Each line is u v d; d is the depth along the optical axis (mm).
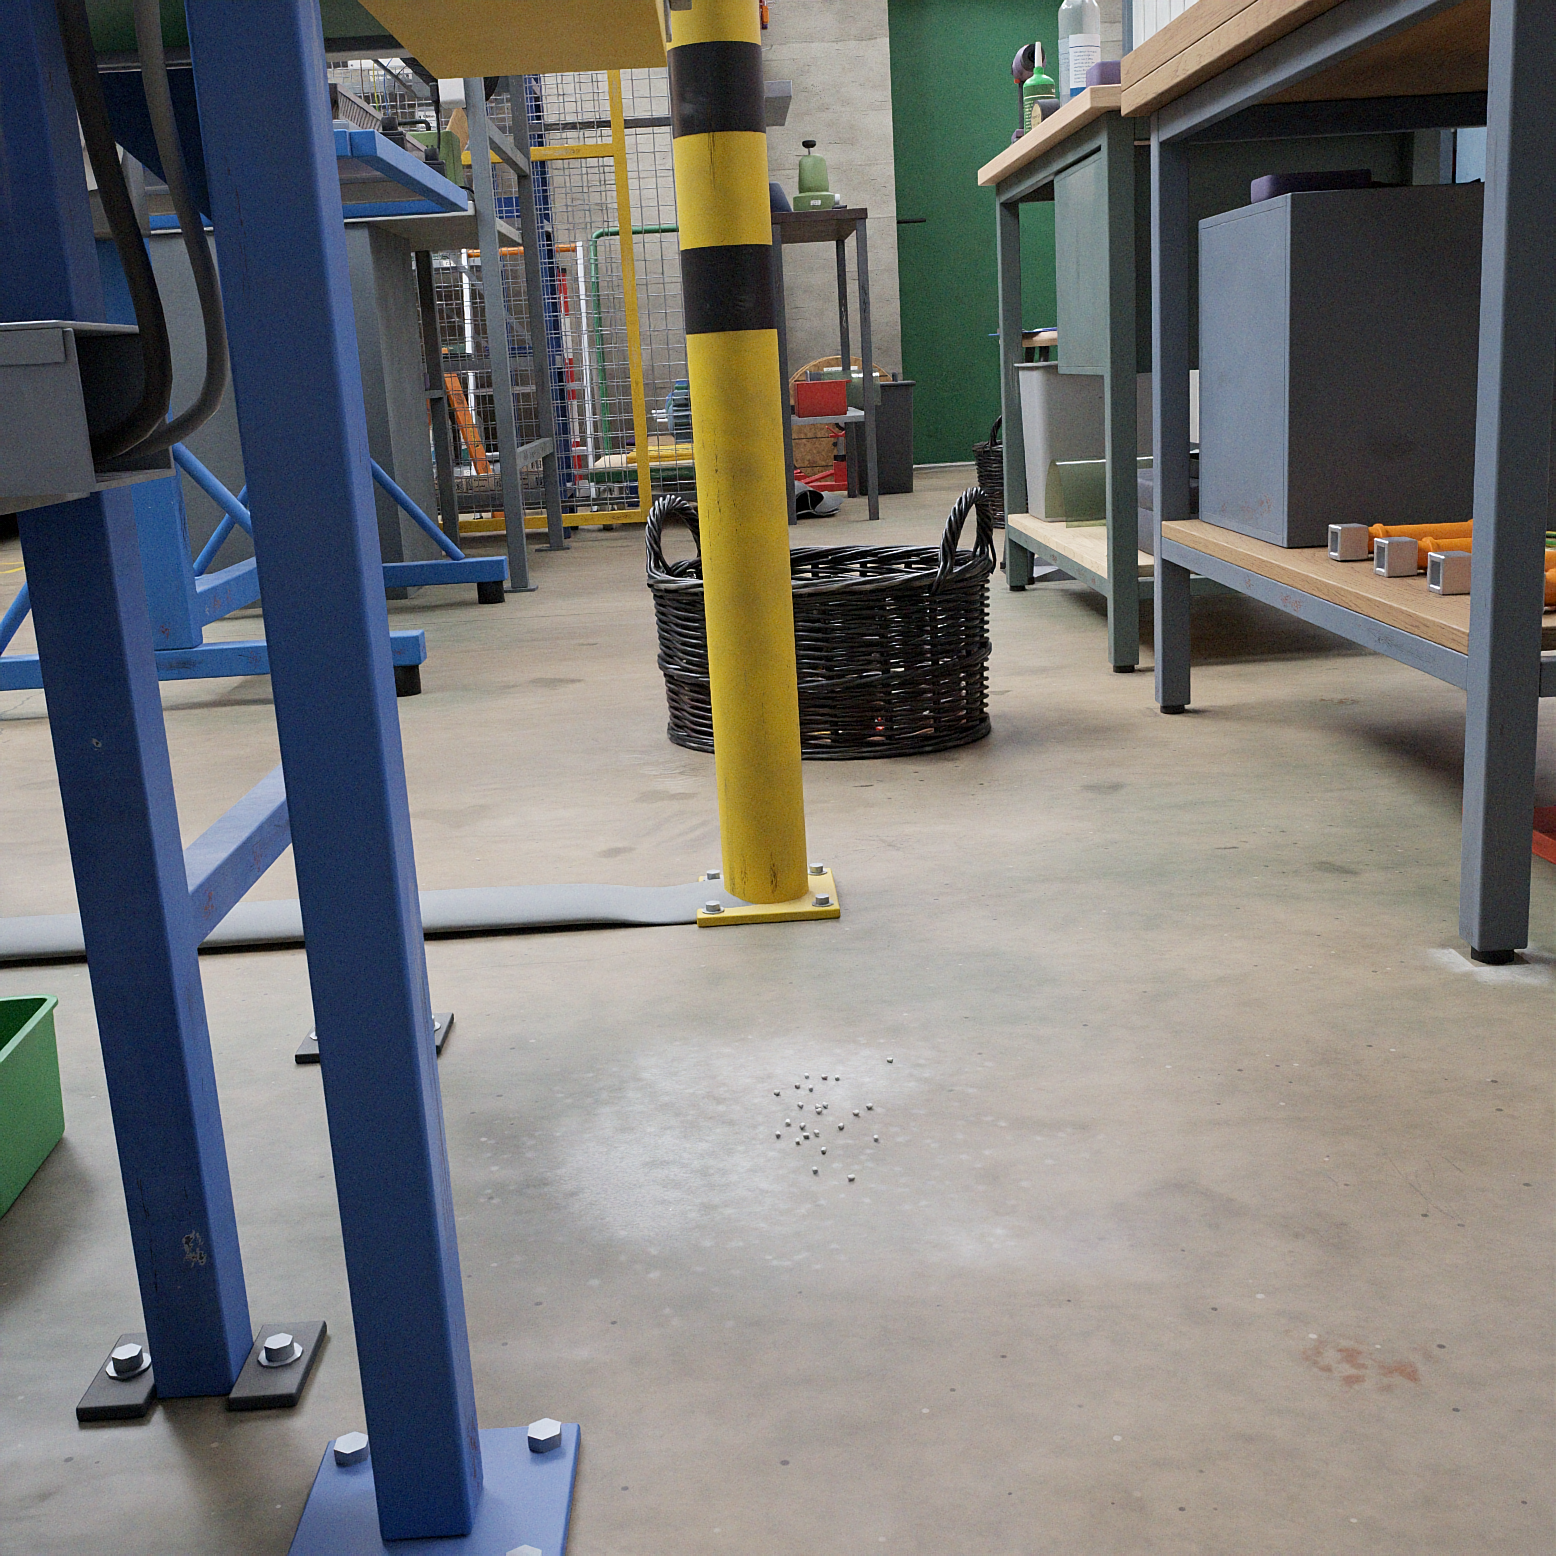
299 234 621
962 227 7465
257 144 614
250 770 2327
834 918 1567
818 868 1668
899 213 7444
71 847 809
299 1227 1049
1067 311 2847
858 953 1471
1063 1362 862
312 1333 915
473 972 1481
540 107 4913
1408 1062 1188
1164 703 2324
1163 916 1519
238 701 2854
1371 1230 971
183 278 3894
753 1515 762
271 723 2648
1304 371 1854
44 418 647
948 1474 782
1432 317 1845
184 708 2820
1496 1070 1167
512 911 1581
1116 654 2627
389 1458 736
